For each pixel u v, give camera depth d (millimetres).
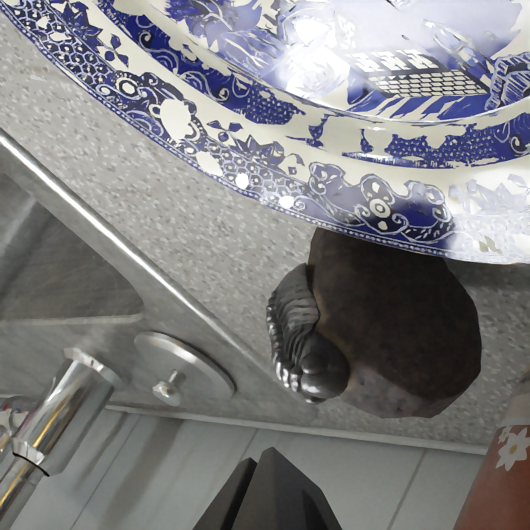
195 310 548
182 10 331
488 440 498
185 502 674
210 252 488
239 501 120
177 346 600
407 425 535
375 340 345
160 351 614
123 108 369
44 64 422
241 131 351
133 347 661
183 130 364
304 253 439
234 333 556
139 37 342
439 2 270
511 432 359
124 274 563
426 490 528
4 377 931
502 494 340
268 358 560
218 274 504
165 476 712
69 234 795
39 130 476
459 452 529
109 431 815
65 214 537
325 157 339
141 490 722
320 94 329
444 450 538
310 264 373
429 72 294
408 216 334
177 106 357
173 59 344
